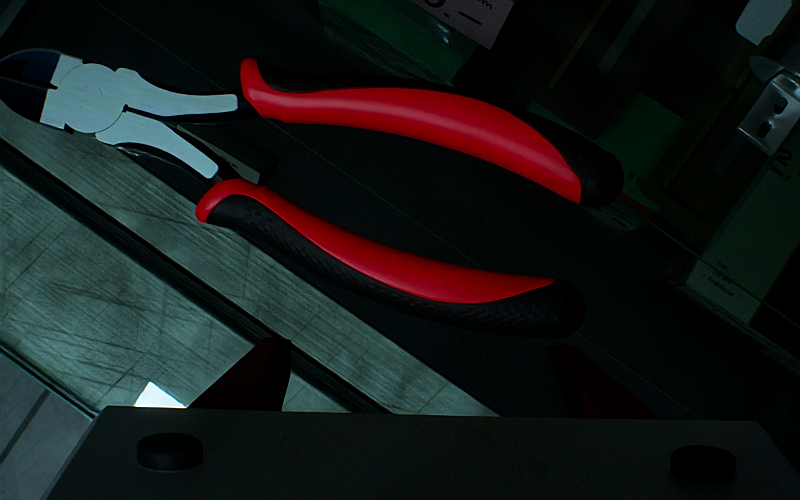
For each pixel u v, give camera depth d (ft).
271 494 0.412
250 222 1.312
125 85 1.324
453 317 1.301
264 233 1.312
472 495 0.415
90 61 1.345
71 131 1.352
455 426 0.478
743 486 0.426
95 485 0.414
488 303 1.296
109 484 0.415
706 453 0.437
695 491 0.421
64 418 4.449
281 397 0.699
